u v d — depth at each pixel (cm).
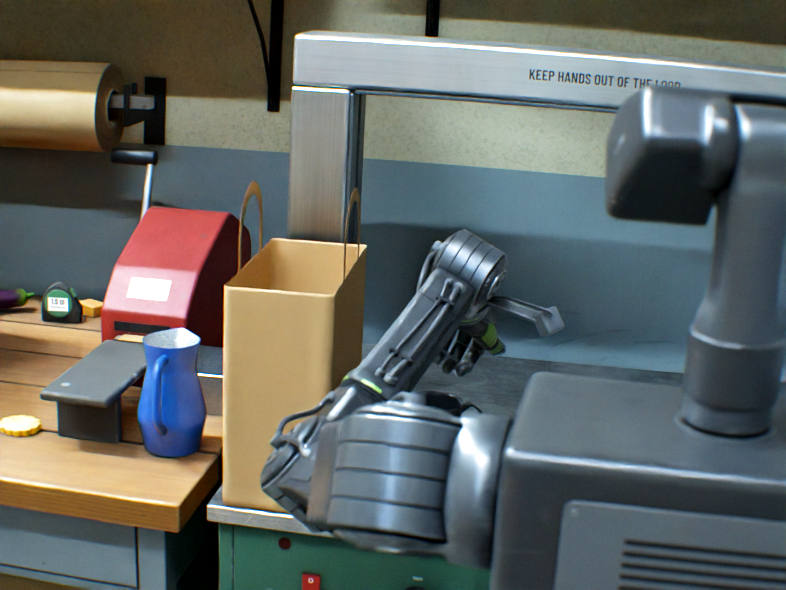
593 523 74.6
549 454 74.8
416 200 215.8
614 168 80.8
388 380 122.7
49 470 154.1
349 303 152.8
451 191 214.4
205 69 215.7
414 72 160.4
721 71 154.1
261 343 142.0
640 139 75.5
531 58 157.6
